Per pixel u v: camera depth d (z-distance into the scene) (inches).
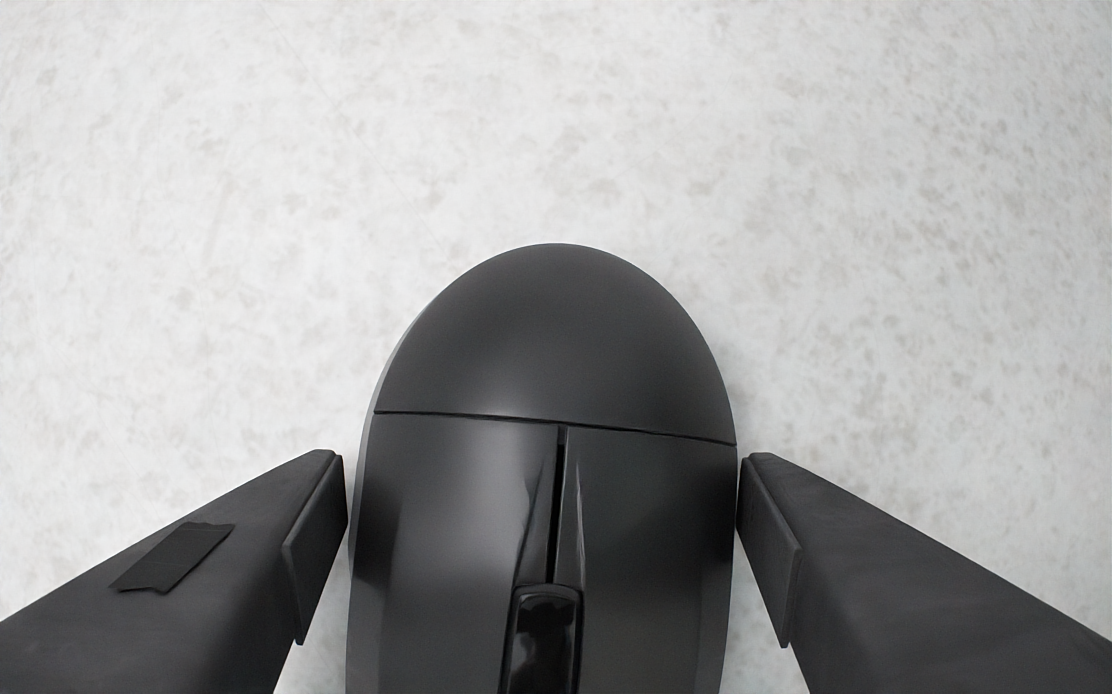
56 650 3.18
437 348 5.38
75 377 6.14
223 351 6.27
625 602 5.03
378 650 5.09
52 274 6.24
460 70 6.75
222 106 6.56
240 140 6.53
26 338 6.14
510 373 5.14
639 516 5.08
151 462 6.10
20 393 6.07
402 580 5.06
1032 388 6.76
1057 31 7.37
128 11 6.63
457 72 6.75
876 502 6.50
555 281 5.58
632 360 5.27
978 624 3.62
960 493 6.57
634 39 6.92
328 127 6.60
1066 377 6.80
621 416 5.11
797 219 6.79
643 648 5.09
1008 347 6.79
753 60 6.98
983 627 3.59
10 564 5.86
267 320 6.34
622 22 6.93
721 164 6.80
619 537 5.02
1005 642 3.44
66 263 6.26
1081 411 6.77
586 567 4.95
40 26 6.55
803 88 6.98
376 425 5.44
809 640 4.31
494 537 4.96
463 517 5.01
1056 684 3.07
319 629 6.03
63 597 3.62
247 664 3.75
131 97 6.51
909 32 7.17
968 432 6.65
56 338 6.17
